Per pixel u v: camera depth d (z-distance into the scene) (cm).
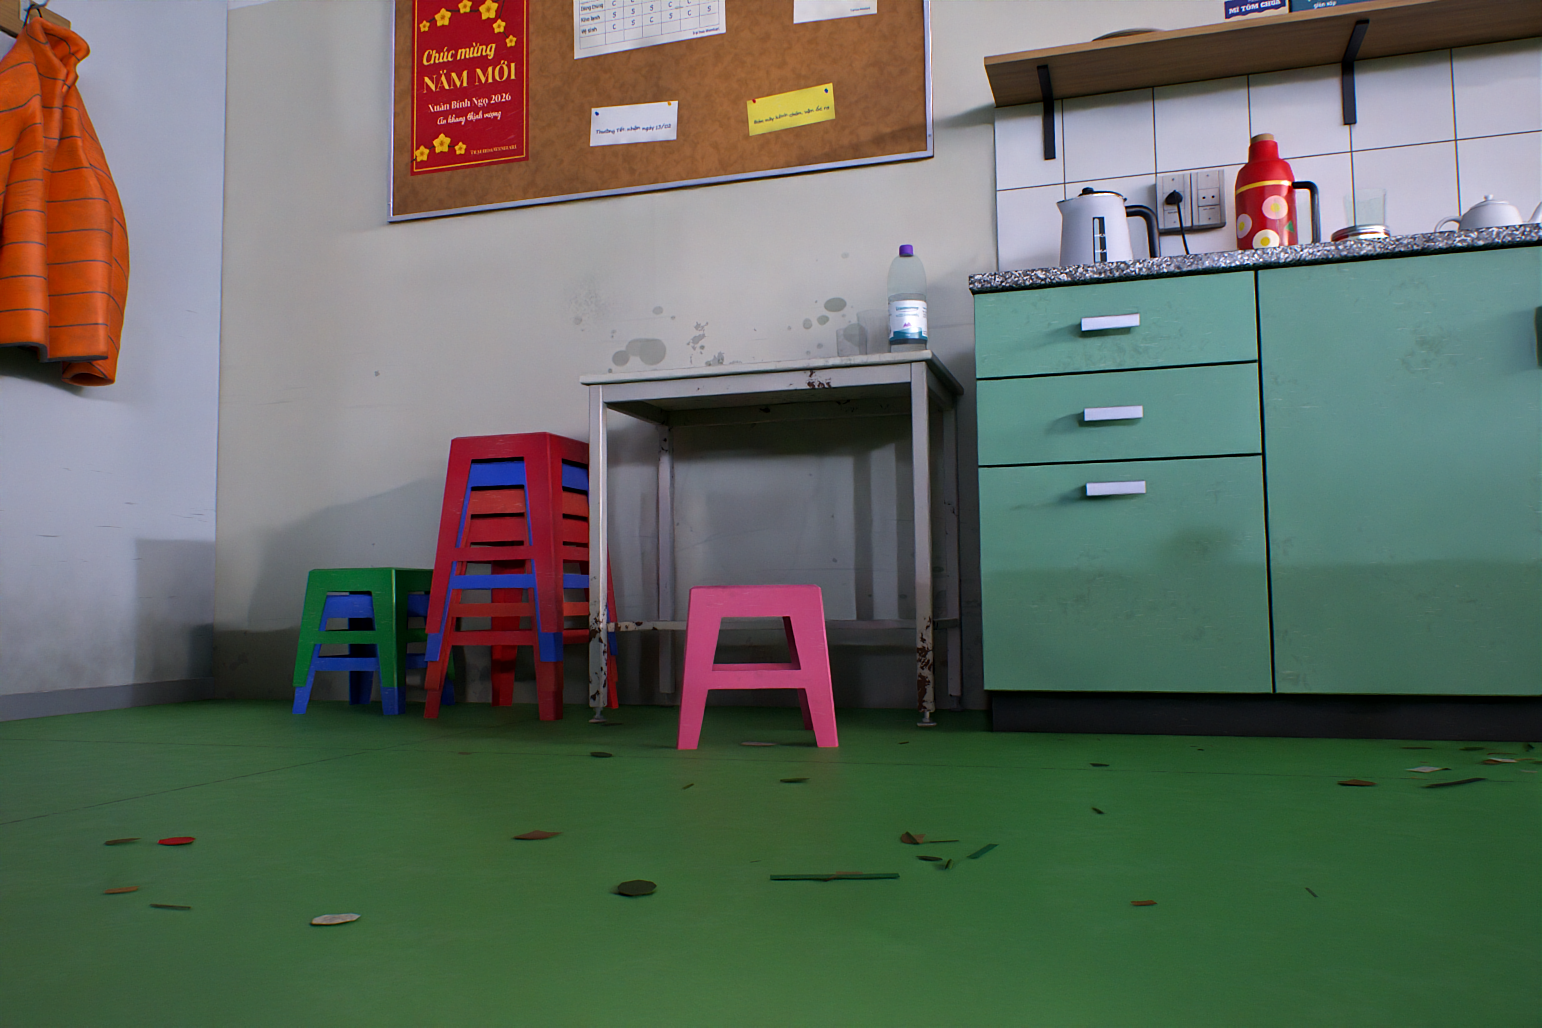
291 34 343.7
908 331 267.5
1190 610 211.6
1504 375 199.7
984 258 280.4
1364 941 86.3
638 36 309.2
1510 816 134.1
